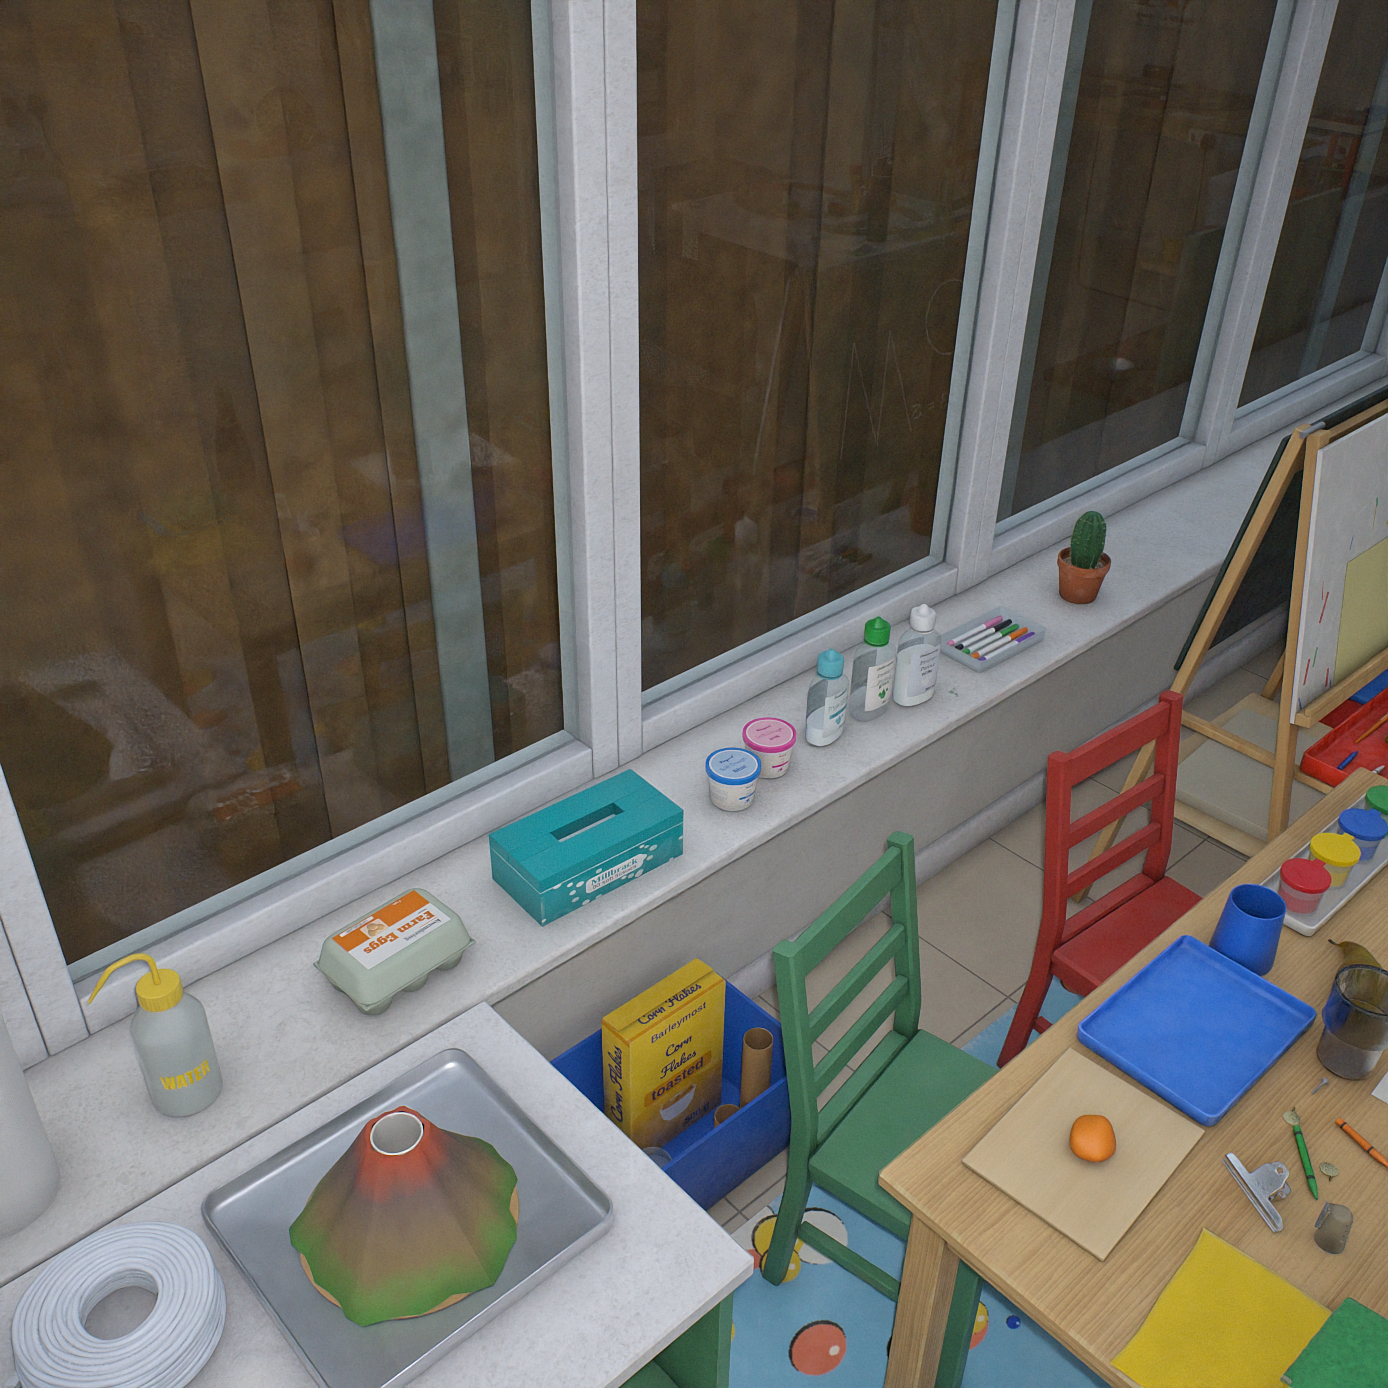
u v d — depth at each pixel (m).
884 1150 1.789
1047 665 2.243
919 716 2.107
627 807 1.789
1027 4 1.914
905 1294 1.571
